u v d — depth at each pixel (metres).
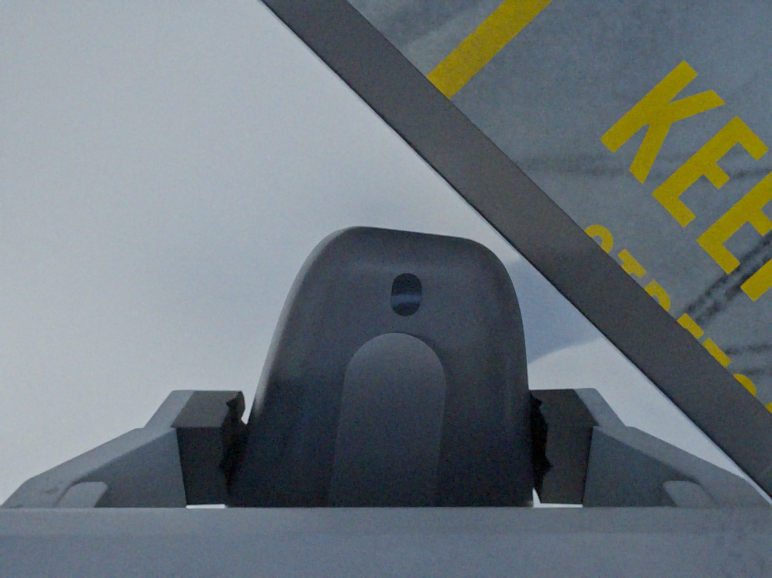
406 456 0.093
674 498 0.078
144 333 0.278
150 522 0.064
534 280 0.268
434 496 0.091
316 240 0.273
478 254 0.104
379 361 0.096
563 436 0.100
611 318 0.270
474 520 0.064
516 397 0.098
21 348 0.282
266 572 0.056
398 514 0.065
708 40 0.961
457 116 0.271
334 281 0.100
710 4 0.959
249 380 0.277
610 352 0.268
